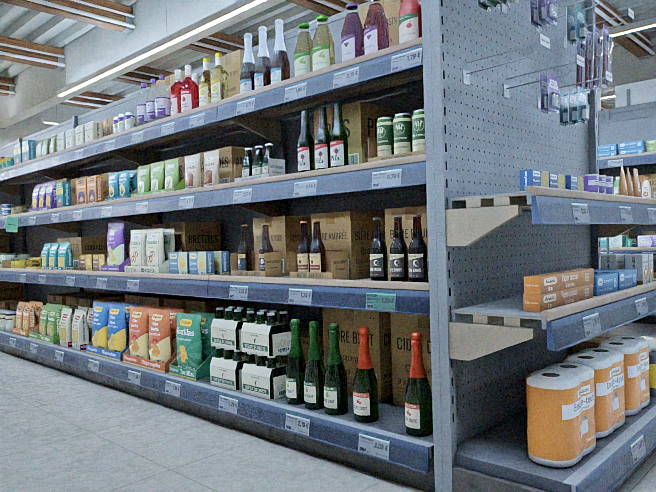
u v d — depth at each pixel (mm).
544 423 1487
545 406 1485
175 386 2569
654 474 1784
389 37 2171
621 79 9448
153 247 2963
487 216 1504
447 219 1587
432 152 1609
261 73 2484
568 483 1393
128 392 2947
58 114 12180
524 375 1999
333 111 2296
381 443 1770
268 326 2223
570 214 1572
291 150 2855
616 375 1753
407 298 1806
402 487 1745
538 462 1503
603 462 1514
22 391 3059
